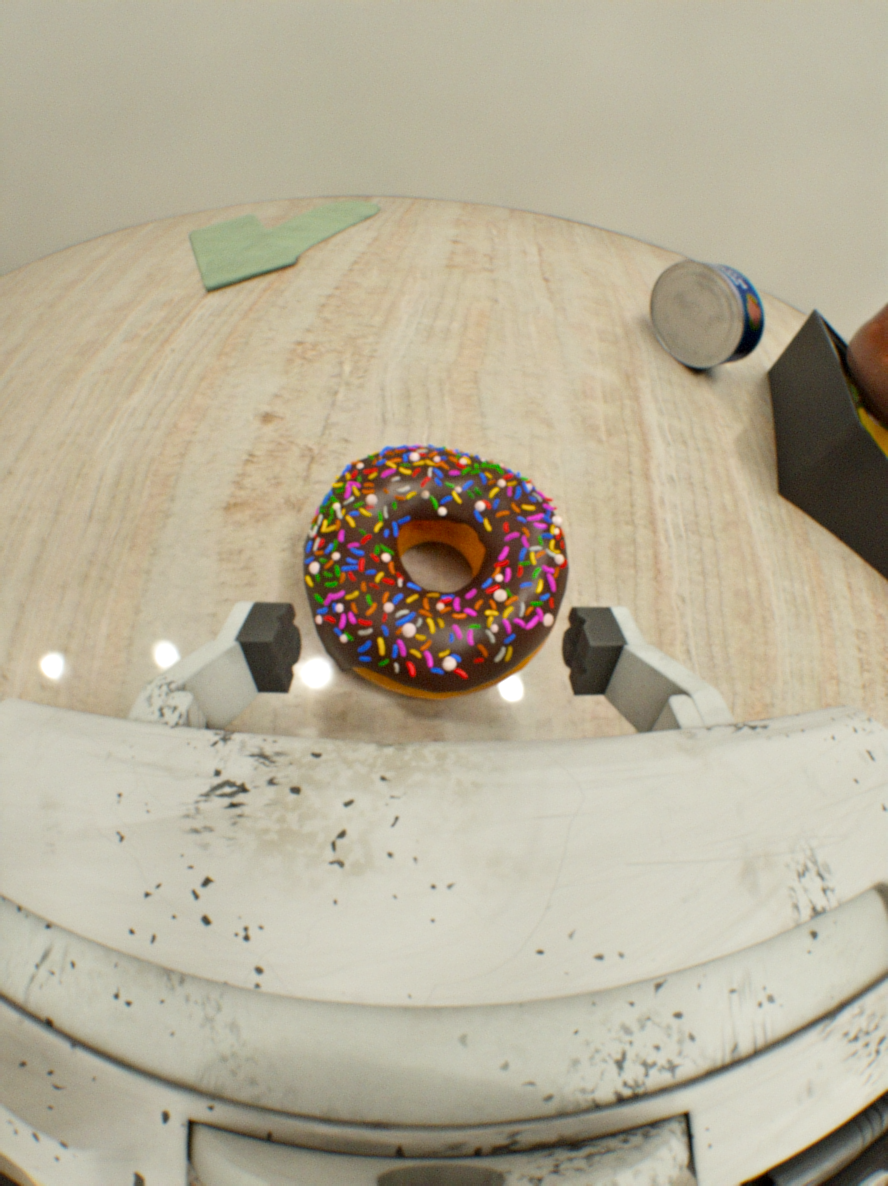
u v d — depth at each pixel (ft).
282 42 0.487
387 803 0.176
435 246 1.010
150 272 0.888
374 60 0.619
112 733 0.185
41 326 0.781
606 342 0.908
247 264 0.884
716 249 1.224
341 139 0.914
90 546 0.574
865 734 0.198
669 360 0.925
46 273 0.919
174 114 0.639
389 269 0.930
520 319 0.894
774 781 0.180
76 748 0.171
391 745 0.204
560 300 0.958
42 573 0.543
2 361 0.719
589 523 0.698
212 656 0.277
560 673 0.601
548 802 0.179
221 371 0.736
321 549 0.472
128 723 0.195
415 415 0.736
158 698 0.238
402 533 0.550
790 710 0.625
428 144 0.962
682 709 0.254
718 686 0.624
